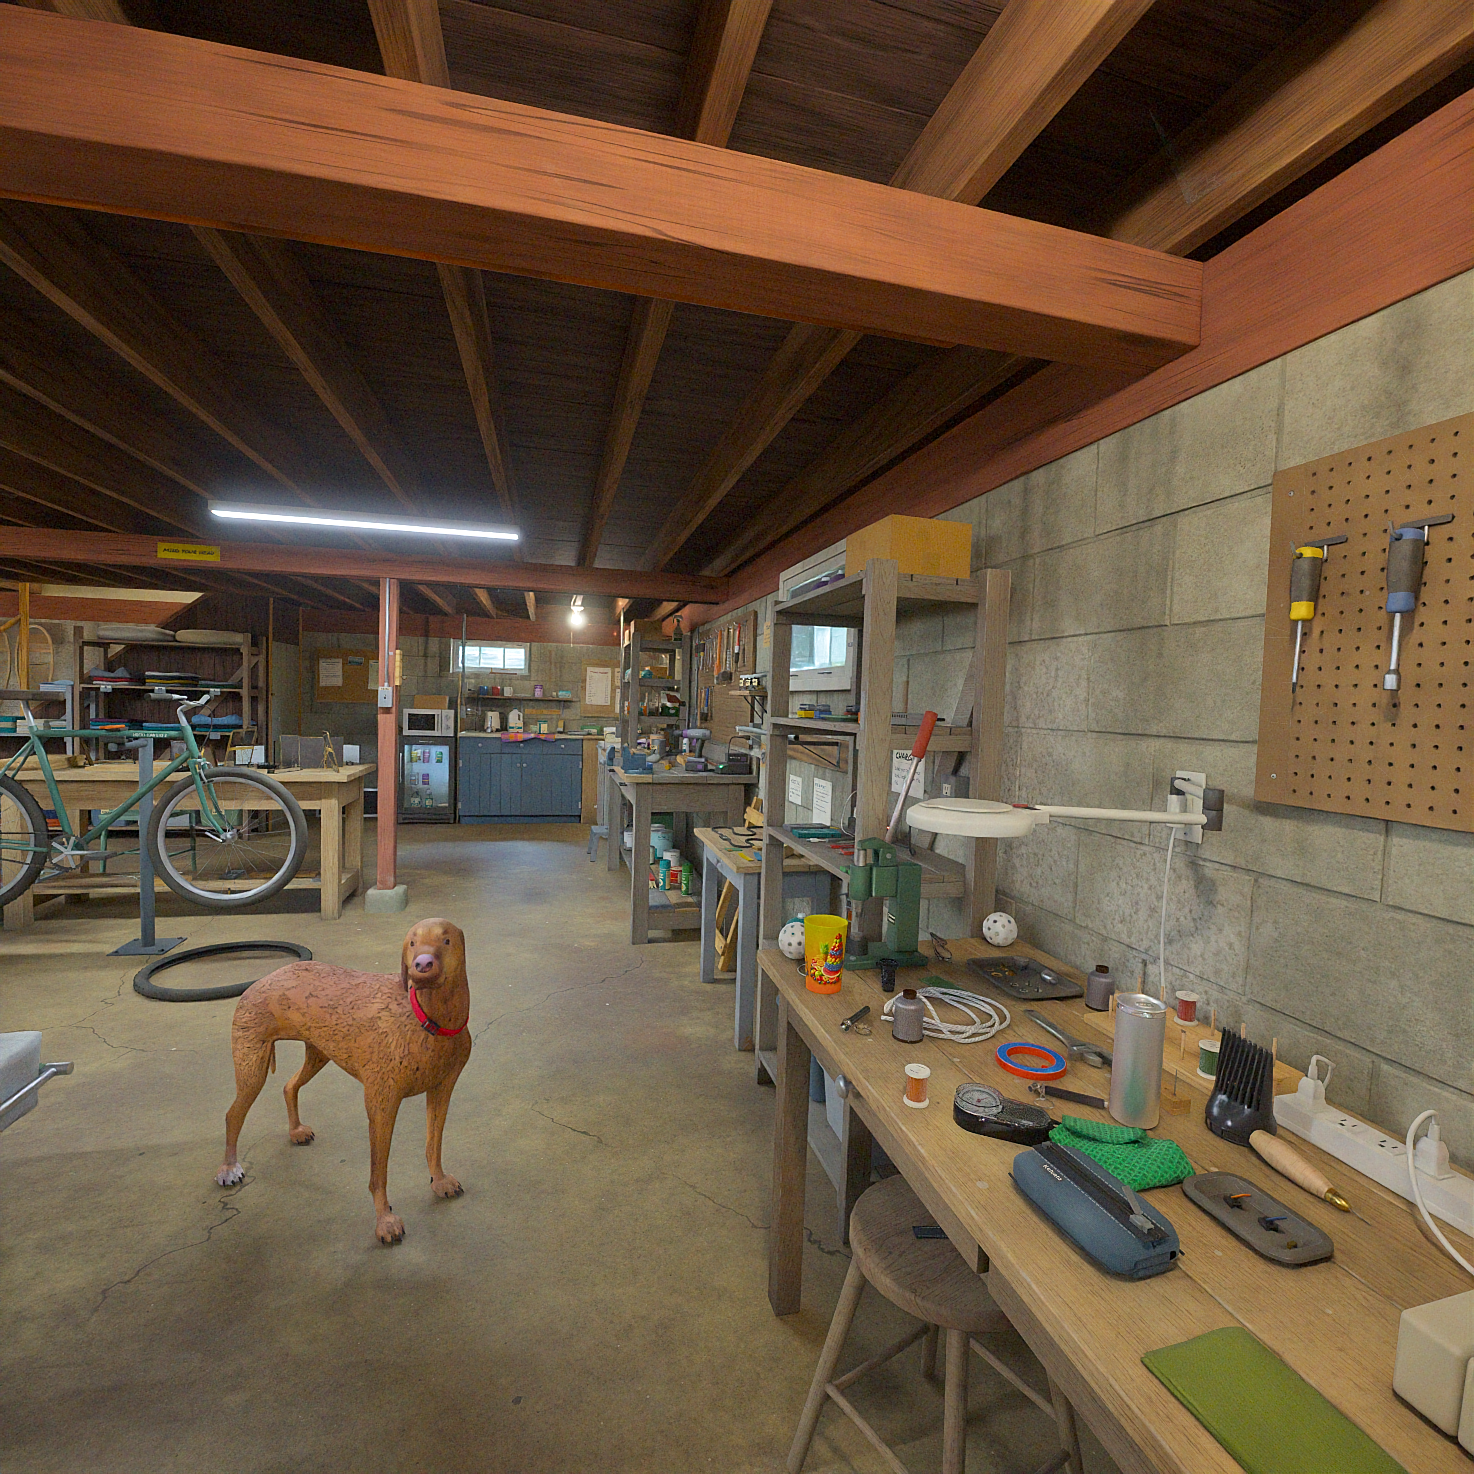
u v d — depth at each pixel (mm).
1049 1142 810
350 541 4828
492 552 5069
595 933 4012
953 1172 826
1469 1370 501
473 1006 3012
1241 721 1177
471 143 952
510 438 2796
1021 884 1726
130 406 2414
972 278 1143
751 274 1103
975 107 1064
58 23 830
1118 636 1448
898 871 1509
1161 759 1333
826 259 1082
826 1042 1169
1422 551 877
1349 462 992
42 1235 1646
